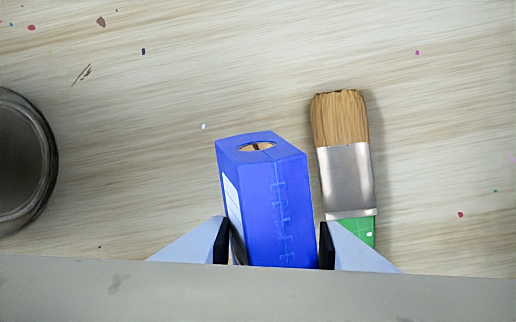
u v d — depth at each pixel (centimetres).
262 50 30.0
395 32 29.2
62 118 31.2
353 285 7.7
